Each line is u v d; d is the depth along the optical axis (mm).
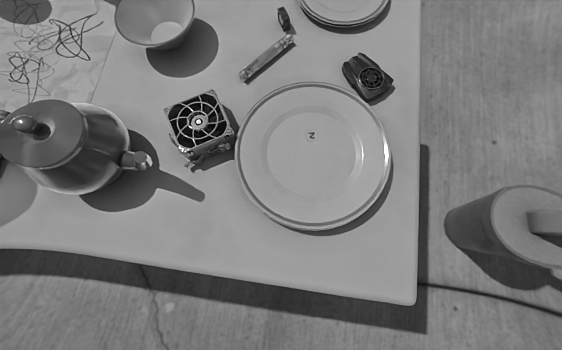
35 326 1089
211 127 454
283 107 468
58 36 542
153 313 1085
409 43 527
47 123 354
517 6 1426
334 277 420
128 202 456
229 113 495
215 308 1087
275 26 542
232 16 551
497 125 1266
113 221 448
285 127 466
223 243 436
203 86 510
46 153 350
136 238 441
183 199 456
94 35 544
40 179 379
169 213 450
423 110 1292
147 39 522
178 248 435
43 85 514
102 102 506
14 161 352
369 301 1083
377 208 446
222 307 1087
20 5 558
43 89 512
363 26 539
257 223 443
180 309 1088
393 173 461
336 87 468
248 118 457
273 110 466
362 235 435
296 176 444
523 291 1086
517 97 1300
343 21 520
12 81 516
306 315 1074
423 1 1457
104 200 458
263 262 427
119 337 1066
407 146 473
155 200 456
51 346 1071
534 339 1051
